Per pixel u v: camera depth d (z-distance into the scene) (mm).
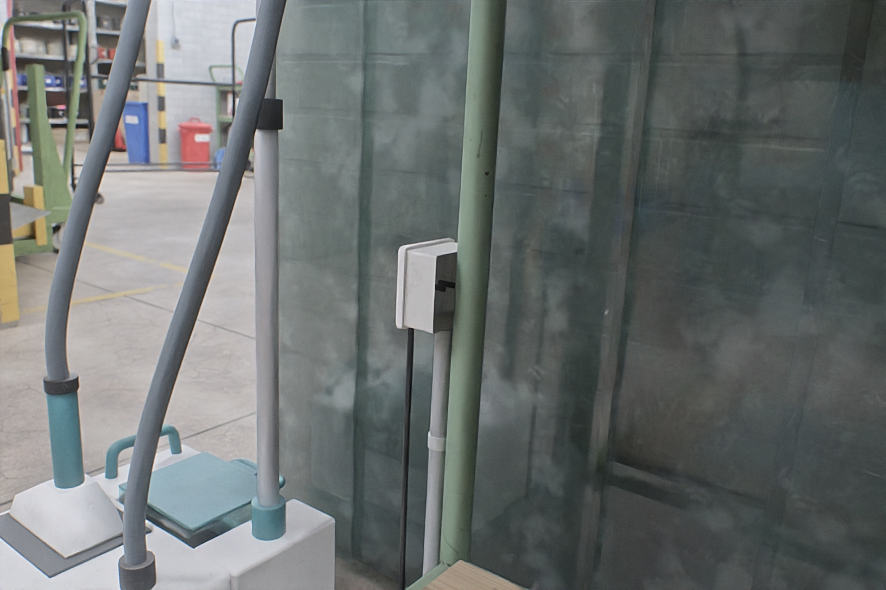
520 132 879
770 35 702
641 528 871
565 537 936
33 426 1563
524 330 922
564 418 908
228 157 683
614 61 797
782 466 762
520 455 957
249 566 805
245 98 674
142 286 2764
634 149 800
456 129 932
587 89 820
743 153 734
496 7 638
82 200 779
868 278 687
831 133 685
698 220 772
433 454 764
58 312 788
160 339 2172
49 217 3073
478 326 709
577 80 826
